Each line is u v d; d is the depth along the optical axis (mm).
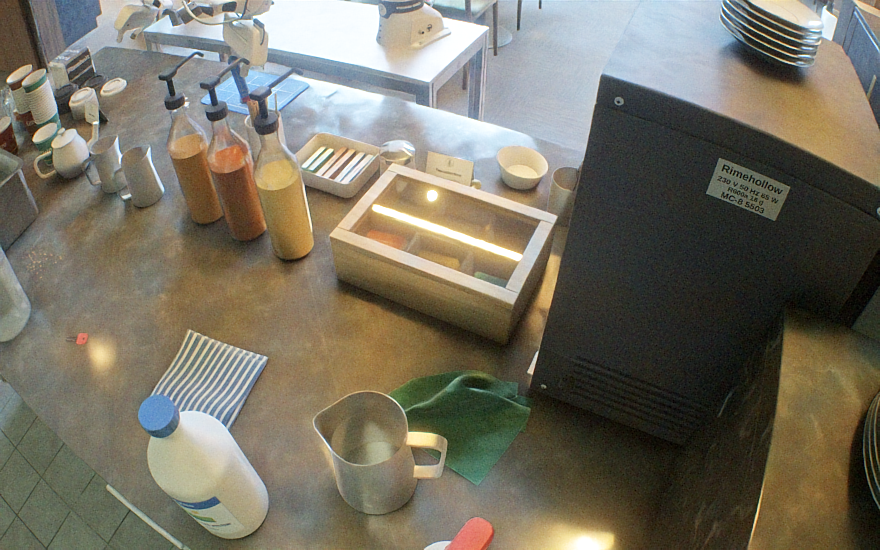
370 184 1112
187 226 1038
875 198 370
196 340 853
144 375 819
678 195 483
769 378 455
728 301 534
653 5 559
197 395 785
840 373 425
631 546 658
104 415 767
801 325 463
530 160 1135
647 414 723
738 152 424
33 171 1187
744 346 562
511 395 802
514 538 673
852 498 343
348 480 634
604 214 538
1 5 3156
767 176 423
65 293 925
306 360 848
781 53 455
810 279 463
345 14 1711
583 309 643
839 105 451
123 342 859
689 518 522
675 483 658
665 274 552
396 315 905
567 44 3500
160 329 879
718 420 581
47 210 1082
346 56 1508
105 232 1030
